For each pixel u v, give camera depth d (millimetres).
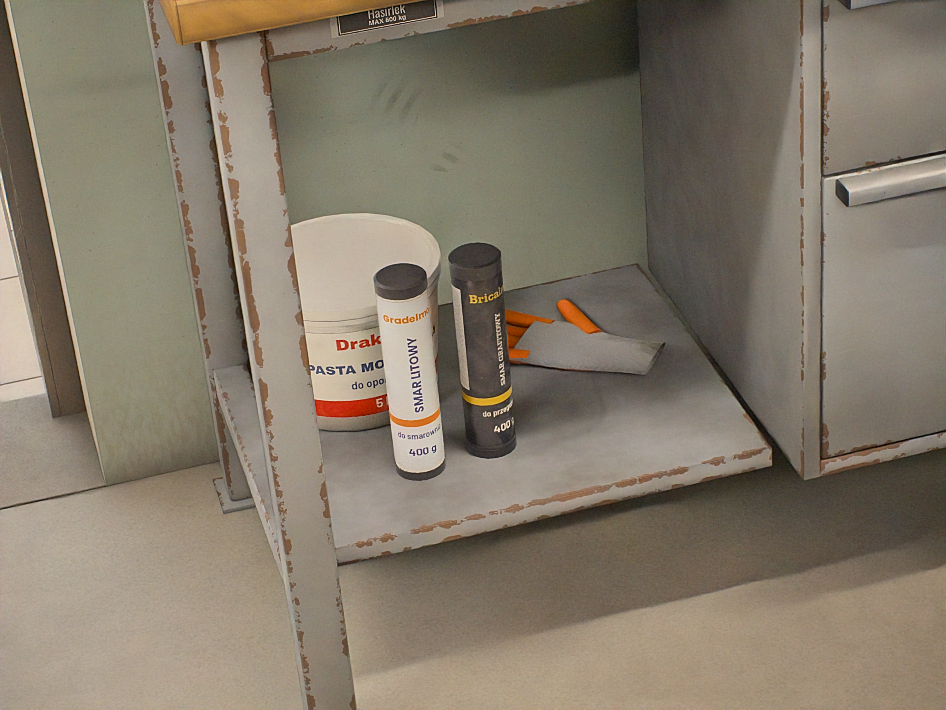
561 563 2647
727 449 2421
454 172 2770
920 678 2426
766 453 2419
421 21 2007
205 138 2542
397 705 2457
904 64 2165
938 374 2364
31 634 2614
